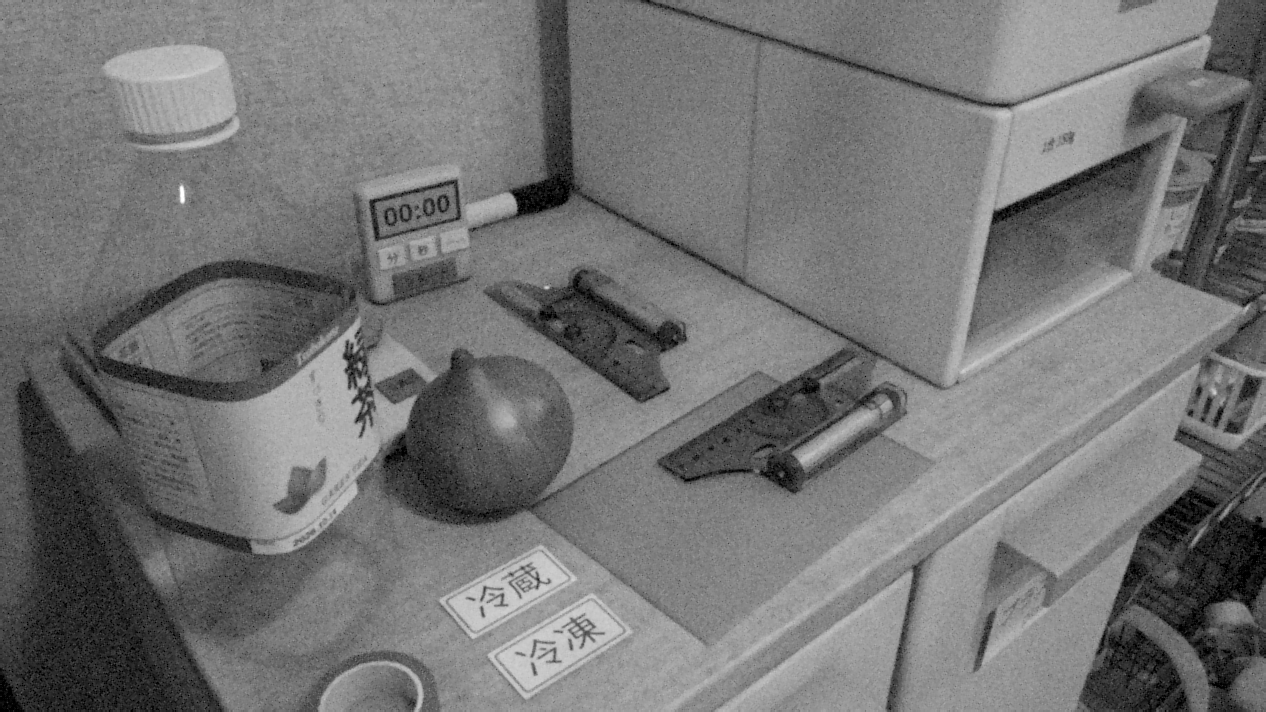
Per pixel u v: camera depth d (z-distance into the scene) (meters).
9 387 0.583
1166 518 1.724
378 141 0.665
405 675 0.362
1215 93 0.506
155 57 0.292
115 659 0.706
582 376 0.543
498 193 0.745
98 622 0.685
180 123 0.284
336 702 0.359
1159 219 0.755
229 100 0.295
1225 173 0.661
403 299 0.611
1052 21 0.442
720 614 0.402
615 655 0.385
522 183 0.755
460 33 0.670
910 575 0.471
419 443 0.430
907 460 0.483
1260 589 1.414
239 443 0.316
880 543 0.436
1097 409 0.520
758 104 0.563
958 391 0.532
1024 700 0.687
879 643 0.479
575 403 0.522
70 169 0.554
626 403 0.522
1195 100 0.500
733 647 0.389
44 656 0.670
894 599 0.468
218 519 0.338
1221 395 1.128
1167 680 1.440
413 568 0.423
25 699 0.675
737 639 0.392
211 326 0.376
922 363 0.535
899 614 0.480
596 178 0.711
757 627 0.397
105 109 0.553
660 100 0.627
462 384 0.424
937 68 0.465
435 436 0.424
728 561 0.427
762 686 0.419
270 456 0.321
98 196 0.569
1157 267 0.790
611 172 0.694
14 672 0.661
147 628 0.579
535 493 0.439
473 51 0.682
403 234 0.588
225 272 0.370
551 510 0.453
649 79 0.628
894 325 0.541
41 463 0.614
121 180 0.574
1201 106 0.498
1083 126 0.502
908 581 0.470
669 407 0.519
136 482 0.469
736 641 0.391
